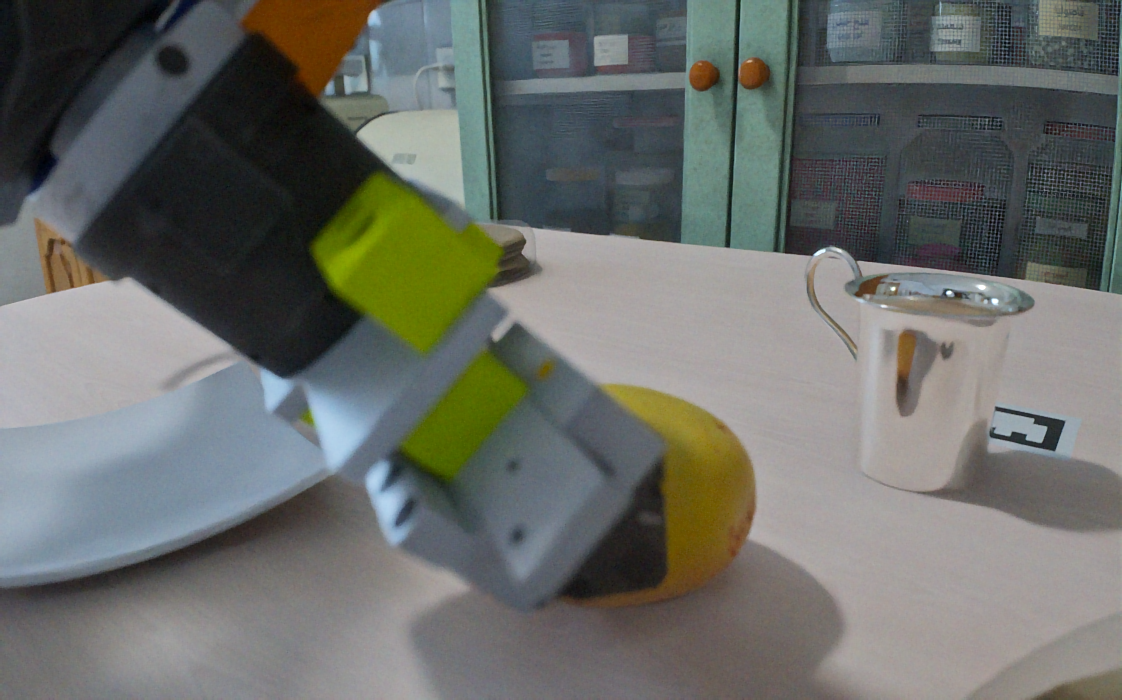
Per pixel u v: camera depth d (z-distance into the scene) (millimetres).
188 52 141
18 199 154
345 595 250
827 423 368
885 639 222
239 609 244
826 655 217
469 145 1107
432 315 129
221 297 157
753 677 210
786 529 280
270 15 161
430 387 131
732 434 237
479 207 1127
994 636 220
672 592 221
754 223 862
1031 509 287
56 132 144
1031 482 307
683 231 927
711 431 228
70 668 214
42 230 2090
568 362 140
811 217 1087
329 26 167
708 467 218
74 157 135
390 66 1828
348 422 136
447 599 246
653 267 717
